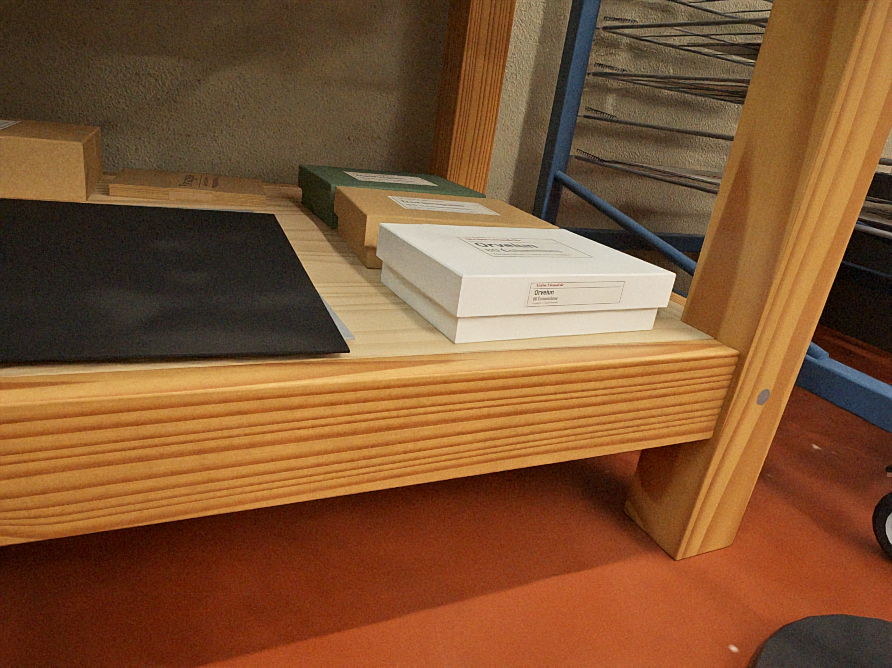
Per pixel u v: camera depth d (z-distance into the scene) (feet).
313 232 1.849
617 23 3.157
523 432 1.170
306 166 2.151
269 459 0.960
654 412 1.311
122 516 0.893
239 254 1.432
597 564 1.509
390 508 1.602
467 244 1.332
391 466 1.068
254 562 1.358
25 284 1.075
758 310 1.318
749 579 1.533
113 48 2.314
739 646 1.323
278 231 1.692
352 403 0.983
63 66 2.271
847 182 1.258
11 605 1.163
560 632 1.294
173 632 1.161
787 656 1.236
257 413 0.920
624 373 1.224
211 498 0.944
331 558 1.403
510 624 1.296
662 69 3.381
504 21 2.523
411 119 2.905
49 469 0.822
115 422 0.835
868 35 1.120
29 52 2.213
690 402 1.351
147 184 1.978
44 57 2.237
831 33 1.152
